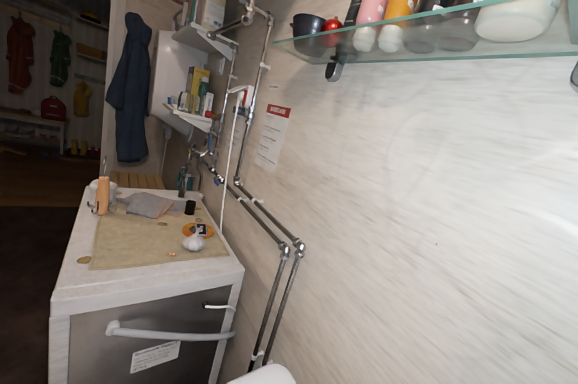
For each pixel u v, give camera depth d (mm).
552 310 269
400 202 418
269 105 801
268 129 796
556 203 272
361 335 463
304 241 615
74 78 3321
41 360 1057
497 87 322
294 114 686
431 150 383
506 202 307
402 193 417
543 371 272
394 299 416
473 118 341
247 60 967
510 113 309
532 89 294
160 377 662
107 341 537
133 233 698
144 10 1995
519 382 286
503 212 308
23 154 2926
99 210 729
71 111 3425
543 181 281
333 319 521
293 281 600
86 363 529
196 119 1183
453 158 358
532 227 286
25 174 2513
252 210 793
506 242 304
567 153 268
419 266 386
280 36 775
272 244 733
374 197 460
